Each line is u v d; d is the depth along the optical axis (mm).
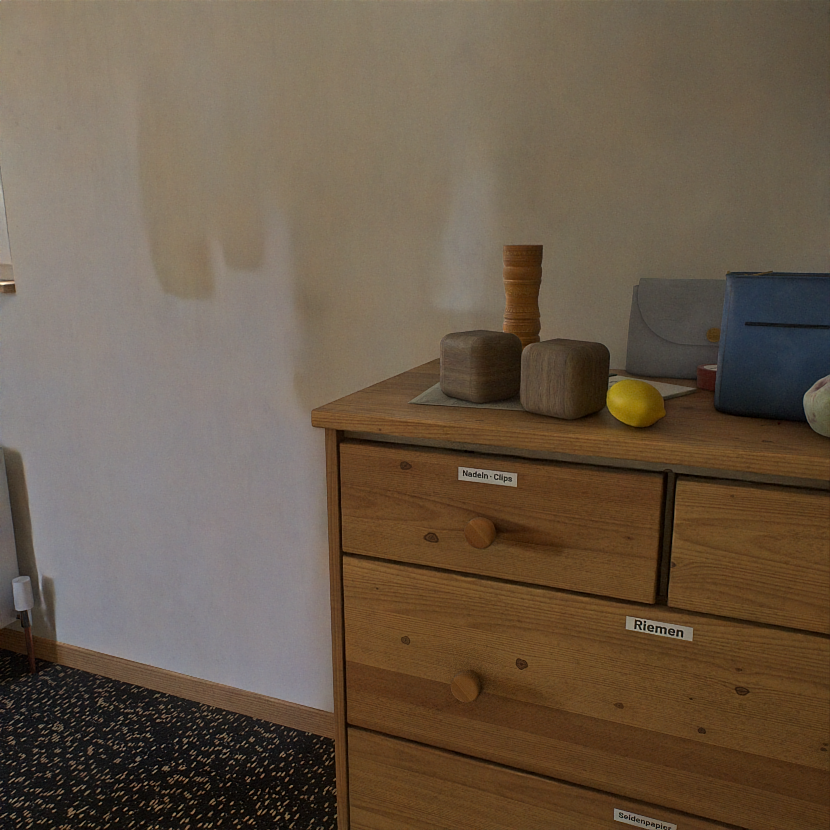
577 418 970
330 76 1410
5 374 1895
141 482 1798
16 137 1724
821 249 1167
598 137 1255
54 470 1900
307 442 1597
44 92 1668
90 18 1582
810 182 1154
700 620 899
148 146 1594
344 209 1455
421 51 1336
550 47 1254
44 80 1661
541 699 1001
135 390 1746
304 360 1558
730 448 835
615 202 1266
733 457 832
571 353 934
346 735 1144
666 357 1220
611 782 988
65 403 1838
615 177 1258
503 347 1035
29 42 1655
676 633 913
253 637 1766
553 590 967
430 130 1360
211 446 1696
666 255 1253
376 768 1130
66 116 1658
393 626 1066
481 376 1023
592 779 997
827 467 798
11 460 1952
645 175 1240
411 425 973
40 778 1611
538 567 963
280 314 1557
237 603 1763
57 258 1752
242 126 1501
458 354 1041
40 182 1725
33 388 1869
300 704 1754
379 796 1139
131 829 1472
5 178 1762
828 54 1112
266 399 1614
